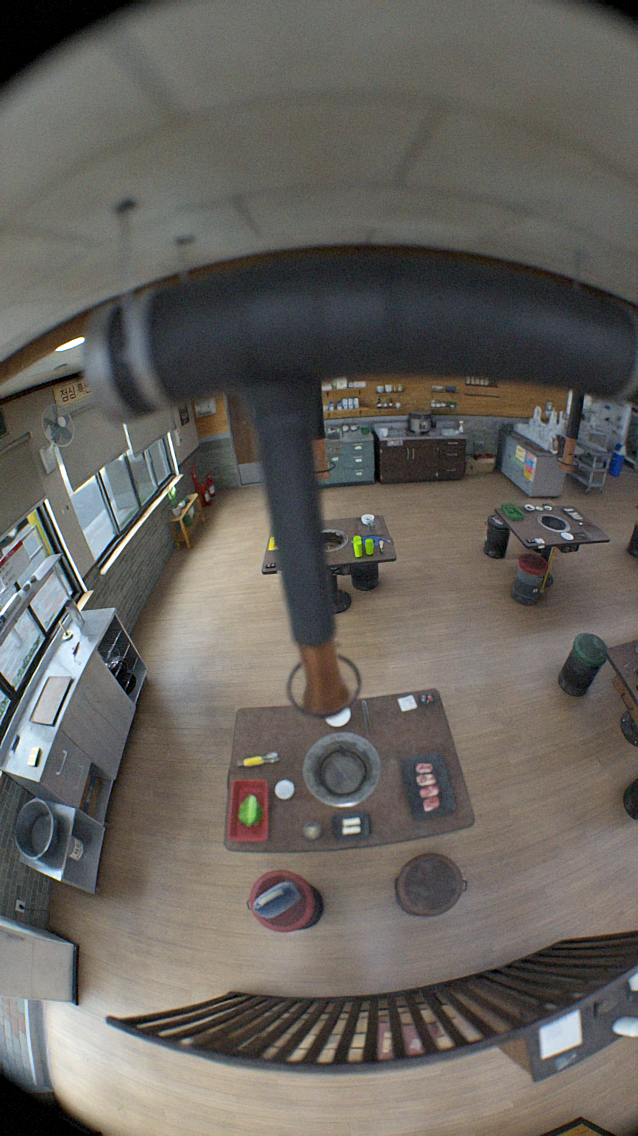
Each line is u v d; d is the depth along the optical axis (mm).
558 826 1745
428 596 3683
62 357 1213
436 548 4410
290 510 713
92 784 1743
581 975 542
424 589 3776
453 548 4401
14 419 1507
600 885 1336
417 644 3160
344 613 3523
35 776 1160
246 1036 446
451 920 1382
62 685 1700
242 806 1348
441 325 482
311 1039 631
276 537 767
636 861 1373
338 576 4011
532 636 3146
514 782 2061
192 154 190
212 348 458
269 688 2809
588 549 4330
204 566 4284
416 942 1292
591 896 1297
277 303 434
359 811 1374
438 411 6000
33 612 1881
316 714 1048
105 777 1884
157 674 2882
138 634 3298
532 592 3387
